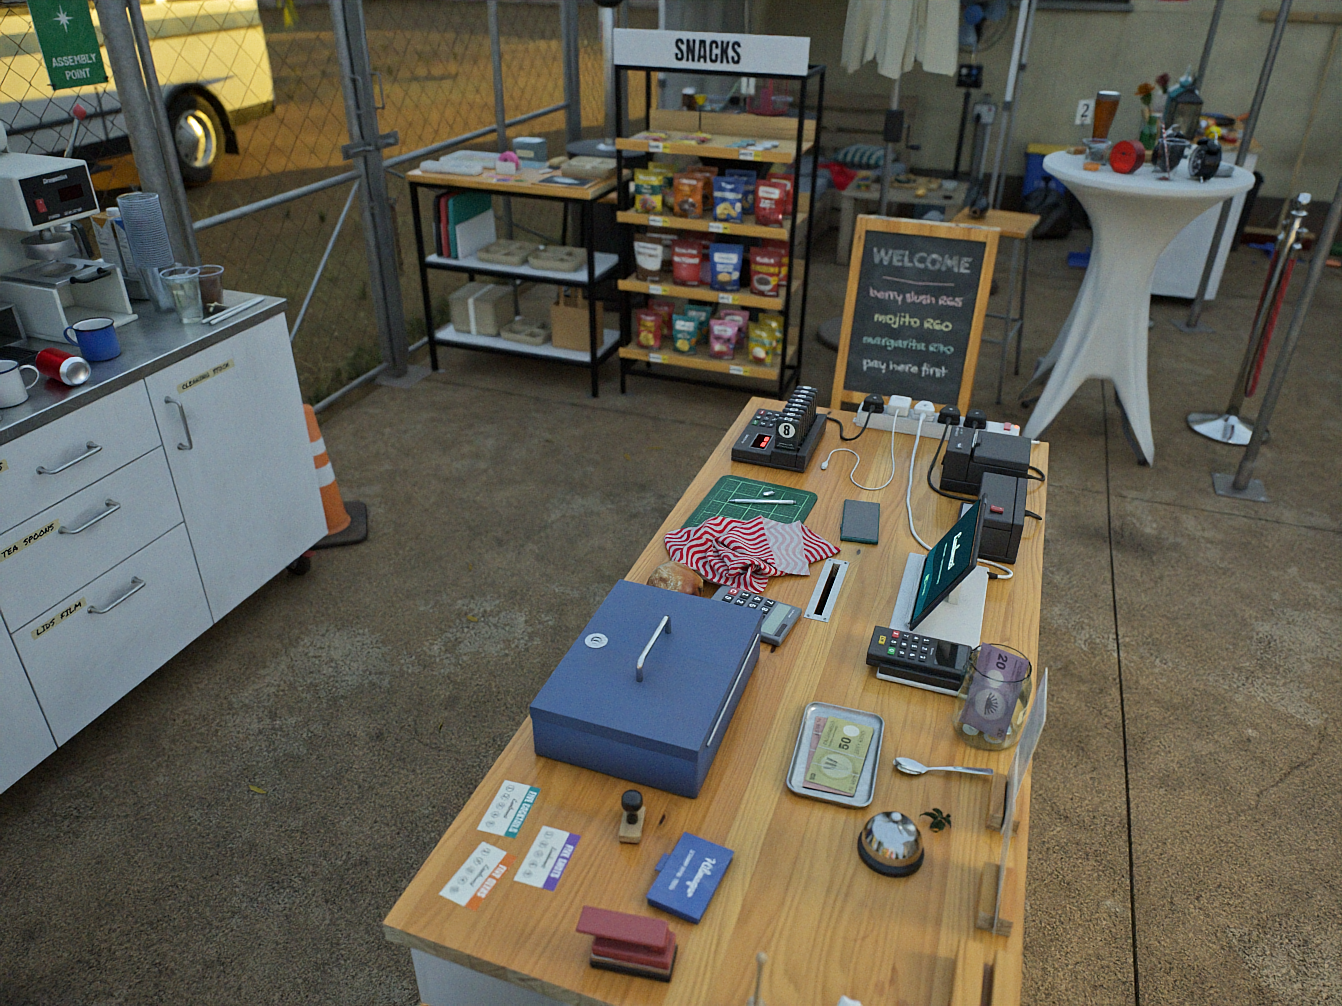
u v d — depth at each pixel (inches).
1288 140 254.40
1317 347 195.58
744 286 158.24
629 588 63.27
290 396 109.71
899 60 160.28
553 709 53.37
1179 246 208.88
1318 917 81.41
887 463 86.65
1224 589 122.30
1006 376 180.41
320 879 83.23
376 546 127.98
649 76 155.51
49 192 89.16
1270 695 105.26
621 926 43.45
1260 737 99.69
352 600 117.68
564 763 54.96
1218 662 109.94
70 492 85.11
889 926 46.23
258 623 113.55
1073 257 246.39
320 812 89.51
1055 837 88.25
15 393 81.25
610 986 43.40
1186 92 197.05
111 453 88.41
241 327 100.41
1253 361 154.87
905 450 88.88
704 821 51.52
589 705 53.68
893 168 272.40
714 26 254.04
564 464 148.31
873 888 48.06
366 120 154.21
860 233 149.61
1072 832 88.77
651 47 140.79
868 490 82.40
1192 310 202.88
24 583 82.48
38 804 89.85
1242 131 203.83
